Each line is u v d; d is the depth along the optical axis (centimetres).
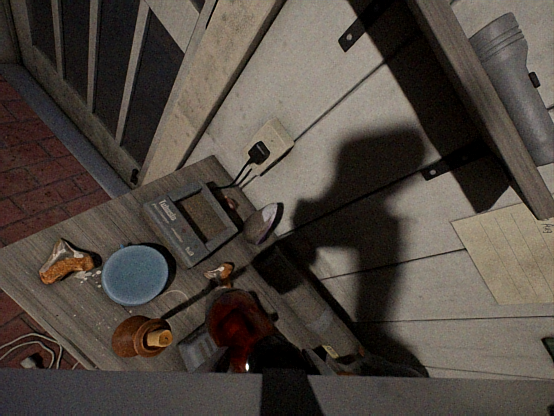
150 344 24.0
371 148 39.9
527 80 22.5
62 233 34.0
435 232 41.9
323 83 38.4
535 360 45.0
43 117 104.2
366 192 44.6
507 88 23.3
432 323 53.1
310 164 47.6
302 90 40.7
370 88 35.4
